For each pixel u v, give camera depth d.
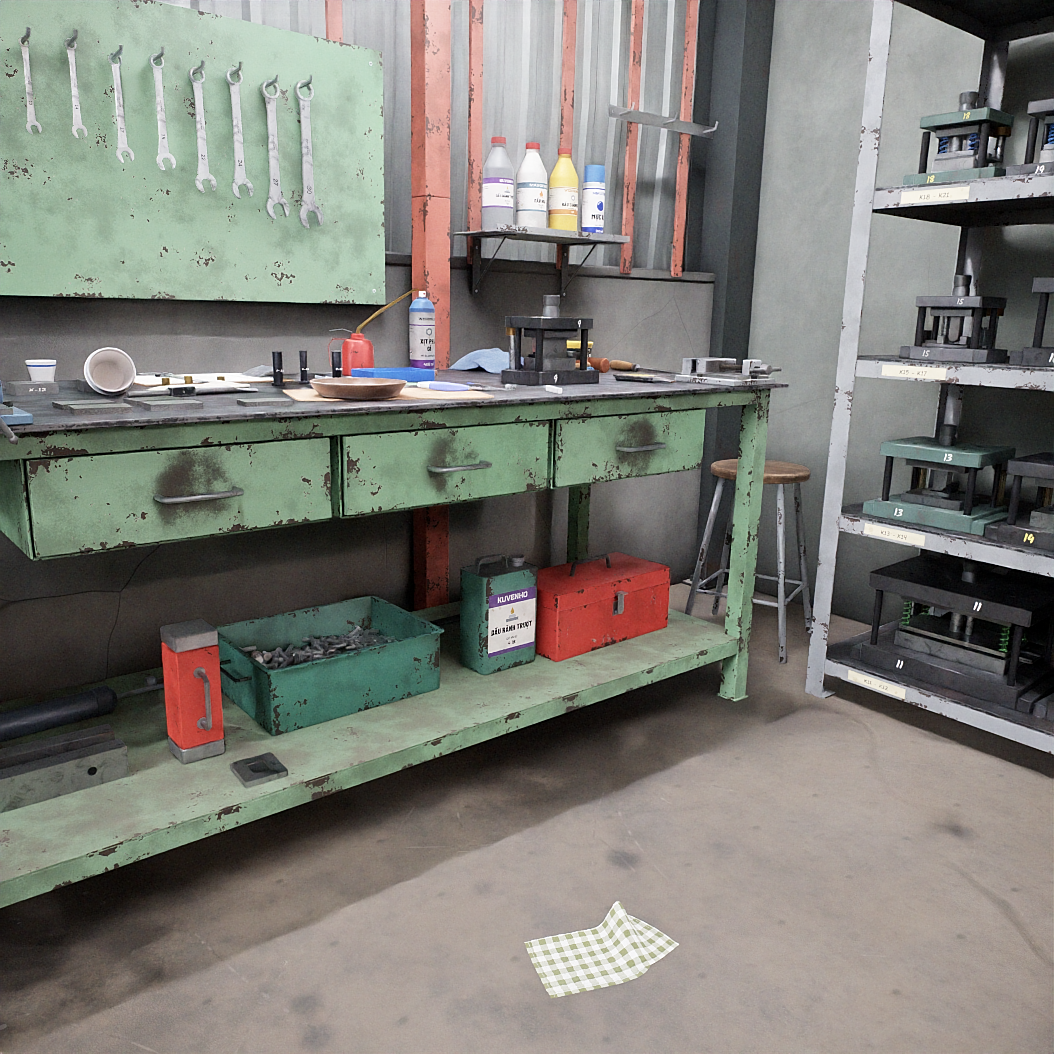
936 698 2.241
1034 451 2.618
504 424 1.778
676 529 3.445
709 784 2.023
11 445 1.239
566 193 2.604
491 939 1.509
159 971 1.419
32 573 2.045
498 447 1.777
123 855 1.452
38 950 1.459
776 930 1.548
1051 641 2.308
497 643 2.133
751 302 3.289
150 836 1.475
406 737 1.818
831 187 2.997
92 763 1.597
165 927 1.519
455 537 2.784
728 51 3.139
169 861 1.699
